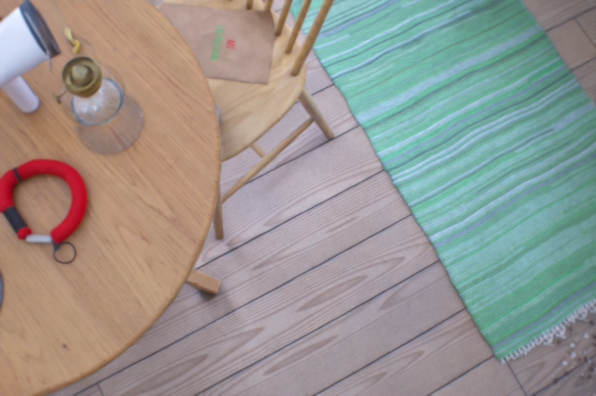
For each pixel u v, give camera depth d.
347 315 1.787
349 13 2.021
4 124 1.123
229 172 1.885
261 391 1.730
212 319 1.778
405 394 1.735
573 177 1.896
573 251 1.839
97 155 1.112
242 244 1.833
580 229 1.857
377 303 1.797
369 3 2.031
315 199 1.869
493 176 1.893
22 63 0.958
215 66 1.482
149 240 1.075
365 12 2.023
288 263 1.822
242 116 1.453
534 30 2.022
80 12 1.183
